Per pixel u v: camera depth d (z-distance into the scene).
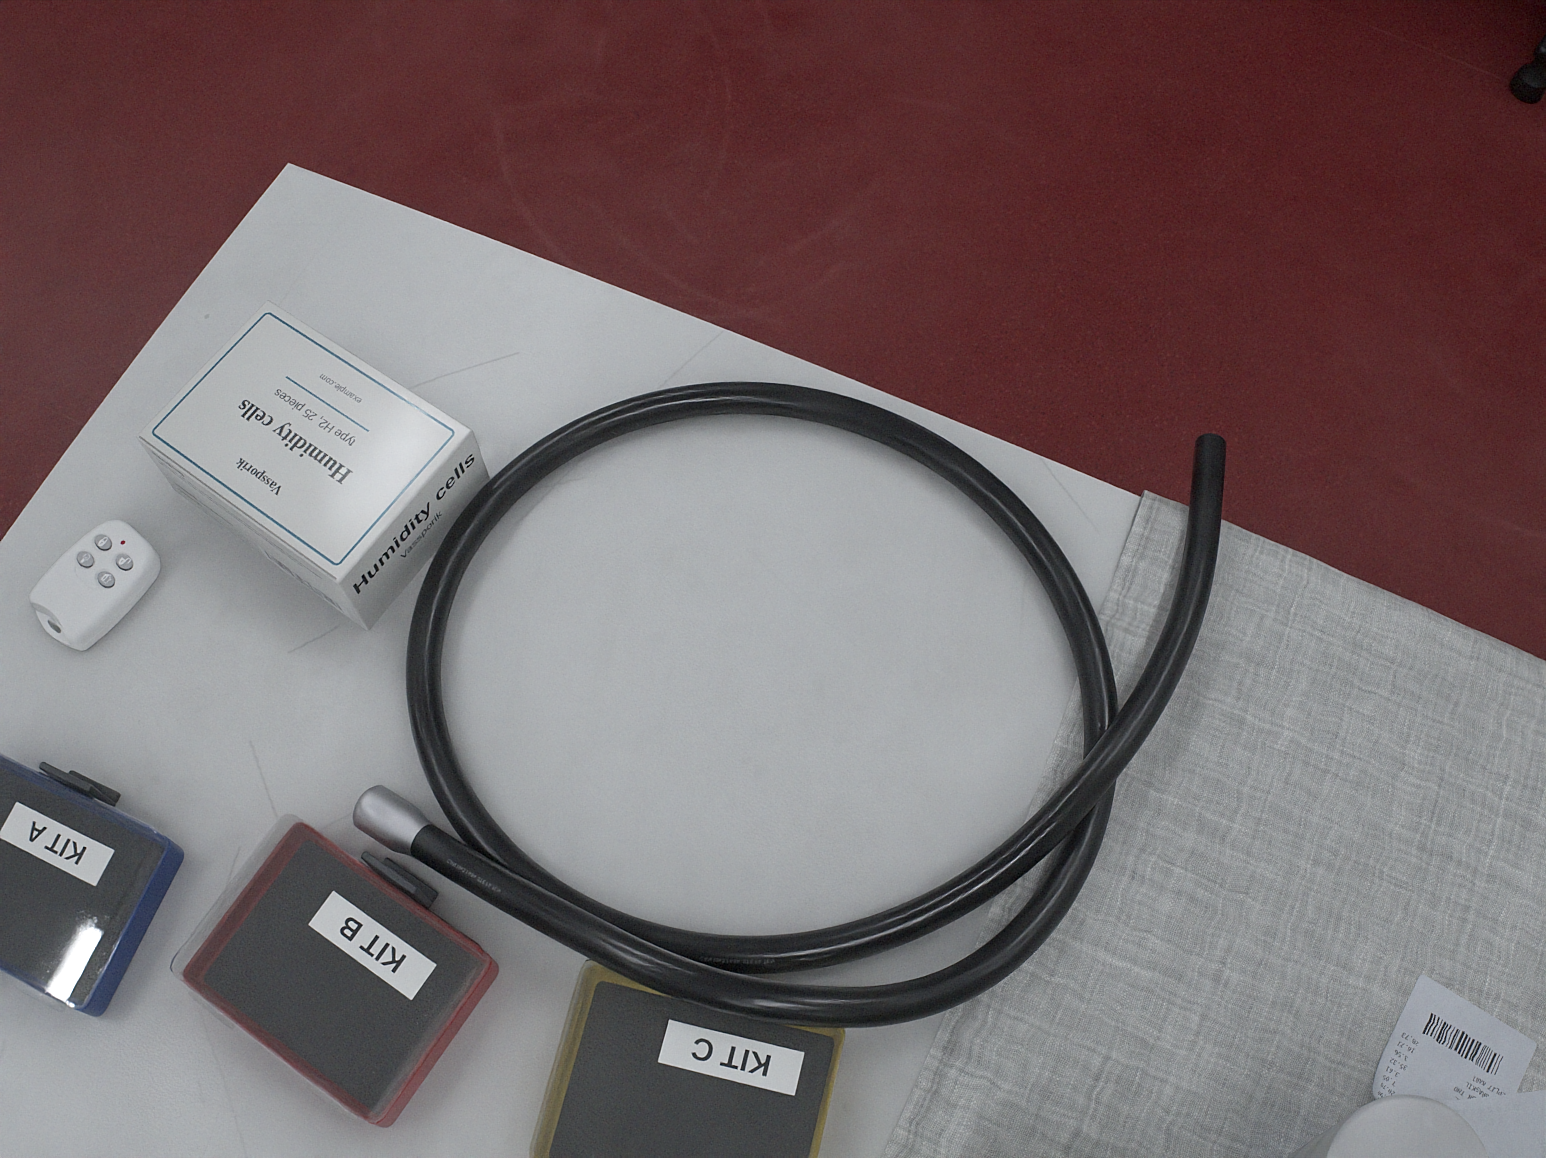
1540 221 1.704
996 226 1.686
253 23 1.841
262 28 1.836
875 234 1.680
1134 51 1.813
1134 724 0.594
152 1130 0.552
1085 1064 0.565
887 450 0.685
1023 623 0.648
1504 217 1.705
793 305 1.636
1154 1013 0.573
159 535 0.666
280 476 0.622
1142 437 1.564
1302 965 0.581
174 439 0.631
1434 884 0.595
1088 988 0.578
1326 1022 0.571
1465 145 1.755
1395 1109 0.452
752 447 0.686
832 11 1.838
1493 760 0.618
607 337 0.713
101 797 0.589
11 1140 0.548
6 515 1.523
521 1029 0.572
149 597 0.653
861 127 1.751
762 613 0.650
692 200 1.701
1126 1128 0.554
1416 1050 0.564
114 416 0.695
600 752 0.622
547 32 1.824
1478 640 0.643
